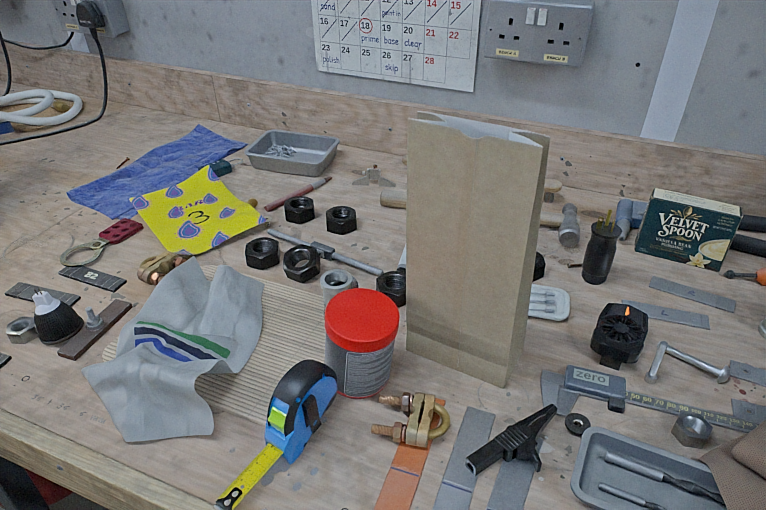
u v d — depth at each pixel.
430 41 0.953
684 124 0.870
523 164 0.468
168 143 1.113
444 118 0.505
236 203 0.934
